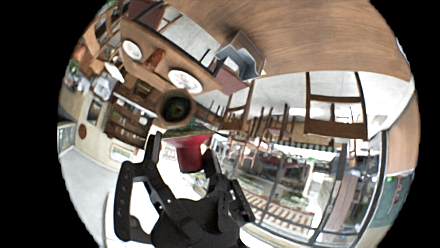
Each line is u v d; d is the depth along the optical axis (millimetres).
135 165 59
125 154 1937
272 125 2741
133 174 50
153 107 2214
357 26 64
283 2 120
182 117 71
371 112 877
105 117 1450
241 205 108
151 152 78
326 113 1583
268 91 1695
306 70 290
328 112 1529
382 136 881
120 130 1834
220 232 62
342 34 116
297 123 2337
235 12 179
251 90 1005
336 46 158
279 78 1328
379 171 753
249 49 257
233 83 1008
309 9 109
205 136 121
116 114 1625
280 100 1815
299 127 2275
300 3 105
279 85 1462
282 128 1715
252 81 1018
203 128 121
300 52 239
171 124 60
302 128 2222
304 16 133
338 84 930
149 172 62
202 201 81
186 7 163
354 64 162
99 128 1301
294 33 191
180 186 3192
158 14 328
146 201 1552
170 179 2994
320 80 1041
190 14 189
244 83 967
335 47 162
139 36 247
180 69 490
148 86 2337
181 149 116
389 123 652
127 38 235
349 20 68
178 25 798
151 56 320
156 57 337
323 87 1115
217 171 122
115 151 1696
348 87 865
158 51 337
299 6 114
